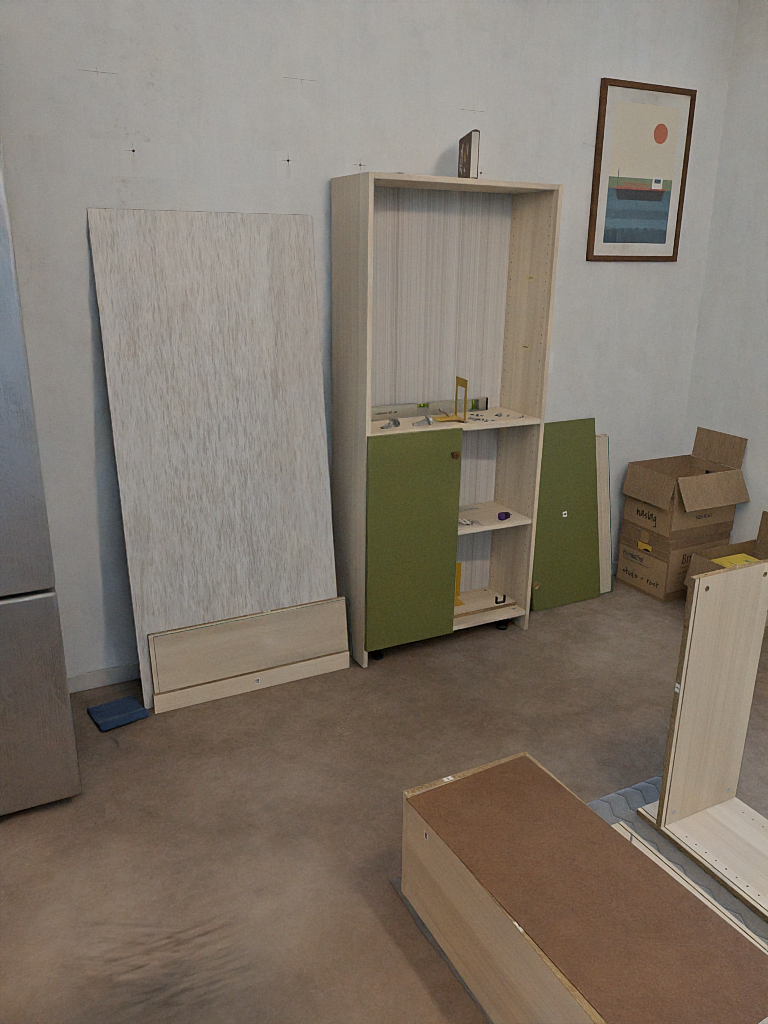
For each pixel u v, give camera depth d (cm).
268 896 192.9
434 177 256.5
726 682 209.1
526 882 158.4
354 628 300.6
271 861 203.9
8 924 184.1
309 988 169.0
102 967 173.3
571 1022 135.9
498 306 313.1
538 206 289.7
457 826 173.6
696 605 194.6
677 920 149.8
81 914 187.0
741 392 352.9
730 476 350.9
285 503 282.8
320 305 283.1
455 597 338.7
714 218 353.7
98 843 209.4
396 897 193.0
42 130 230.0
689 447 383.0
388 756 246.8
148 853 206.1
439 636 324.0
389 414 297.5
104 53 231.8
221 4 242.1
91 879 197.4
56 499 260.3
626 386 359.9
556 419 346.7
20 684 205.2
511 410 319.1
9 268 178.2
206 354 262.9
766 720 268.1
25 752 210.9
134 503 259.1
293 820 218.6
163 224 251.1
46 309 243.4
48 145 231.7
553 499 344.9
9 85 223.5
